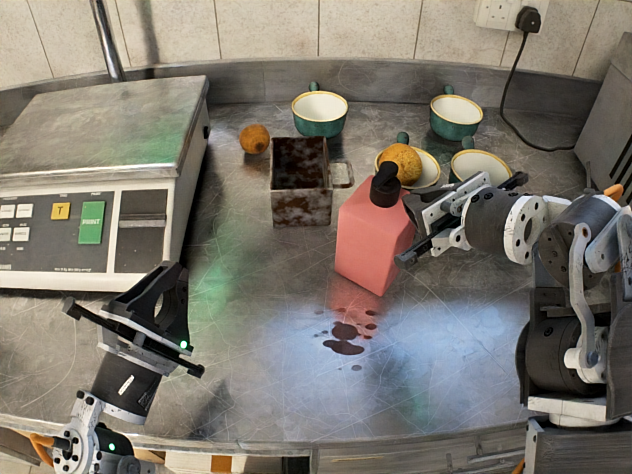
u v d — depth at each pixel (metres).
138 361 0.323
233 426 0.433
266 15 0.736
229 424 0.434
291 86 0.836
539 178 0.719
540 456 0.219
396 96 0.858
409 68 0.807
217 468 0.839
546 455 0.215
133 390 0.314
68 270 0.506
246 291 0.553
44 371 0.459
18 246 0.512
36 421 0.415
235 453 0.750
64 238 0.517
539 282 0.298
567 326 0.251
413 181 0.659
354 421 0.439
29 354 0.472
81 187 0.537
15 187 0.539
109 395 0.305
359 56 0.809
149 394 0.326
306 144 0.665
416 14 0.738
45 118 0.614
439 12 0.732
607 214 0.247
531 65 0.812
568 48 0.771
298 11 0.733
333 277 0.570
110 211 0.528
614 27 0.719
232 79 0.817
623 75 0.573
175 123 0.586
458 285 0.562
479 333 0.511
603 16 0.703
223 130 0.796
